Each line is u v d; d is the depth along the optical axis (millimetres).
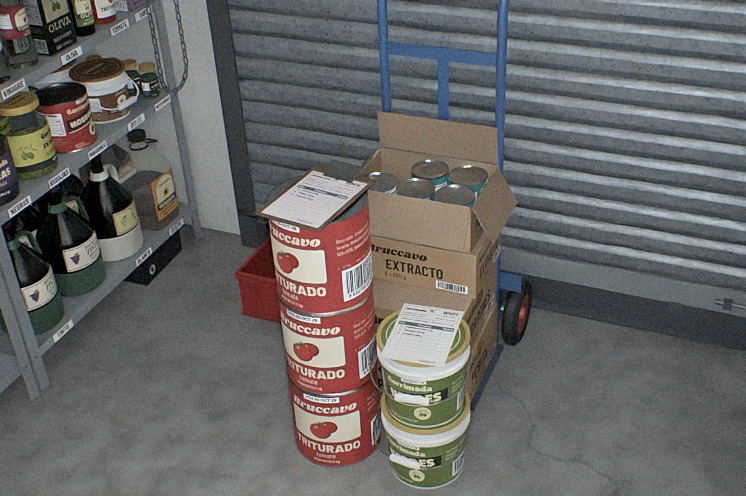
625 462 2405
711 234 2622
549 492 2335
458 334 2205
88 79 2803
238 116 3038
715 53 2359
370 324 2269
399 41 2688
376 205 2368
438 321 2246
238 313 3007
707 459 2401
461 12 2571
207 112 3161
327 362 2245
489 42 2584
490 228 2329
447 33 2625
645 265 2757
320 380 2279
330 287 2130
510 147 2727
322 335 2201
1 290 2510
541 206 2790
